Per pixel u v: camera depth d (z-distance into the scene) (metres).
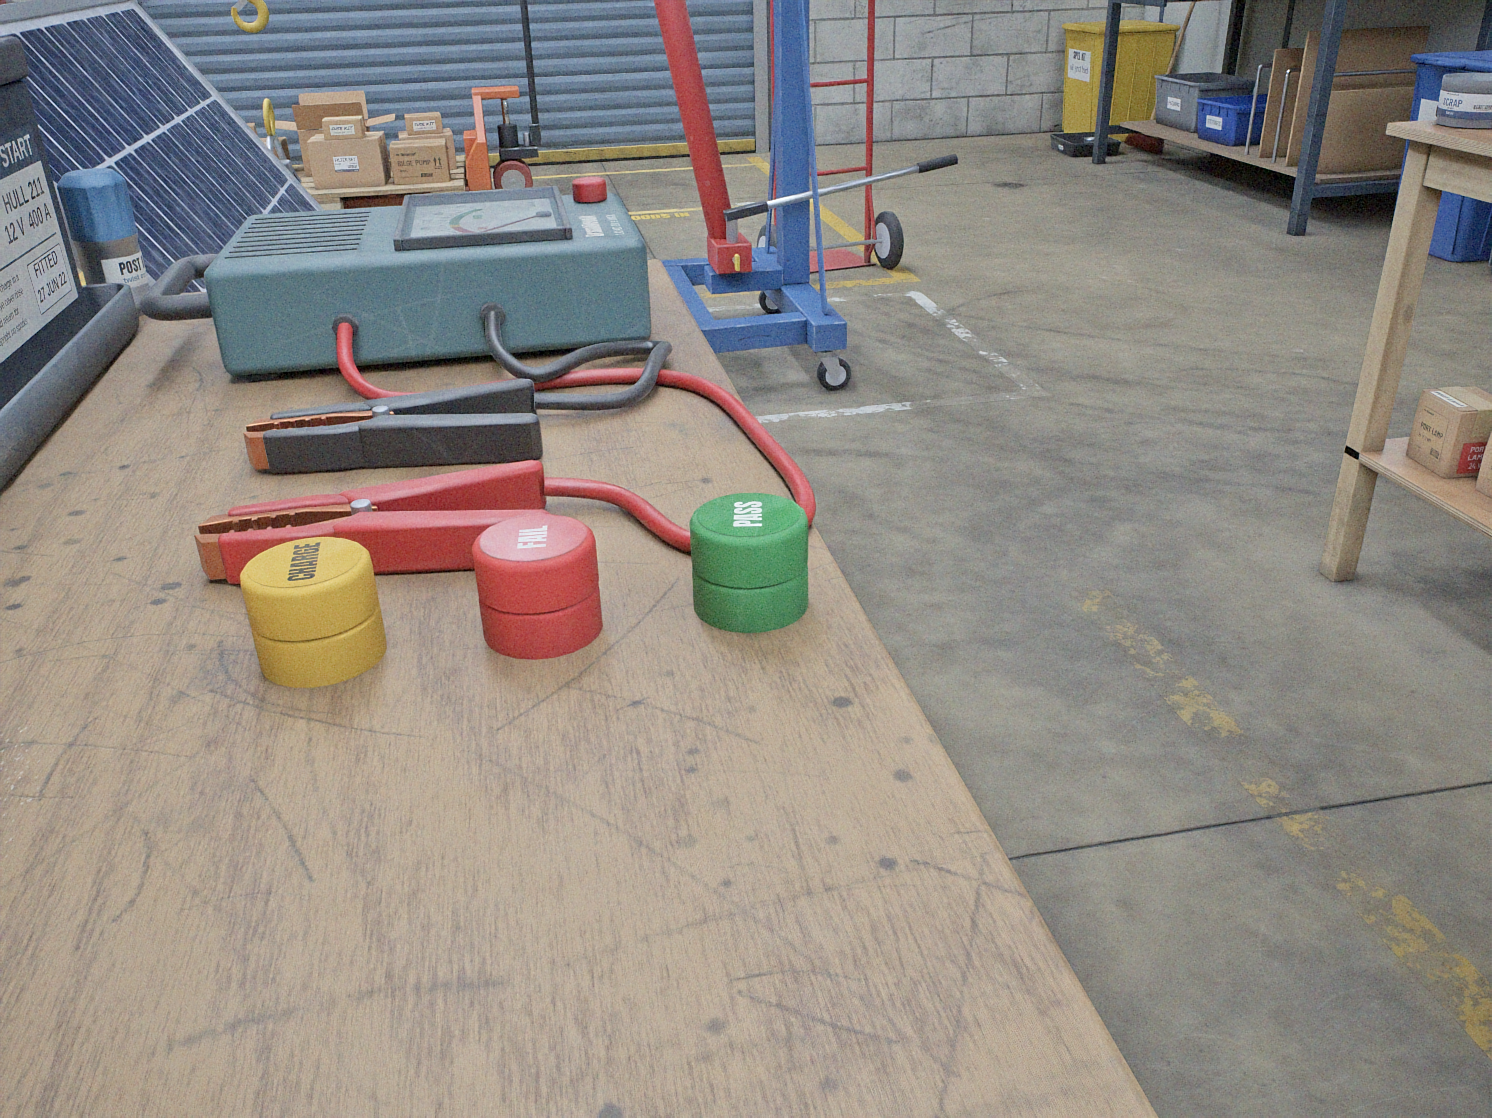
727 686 0.398
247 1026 0.278
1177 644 2.082
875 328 3.763
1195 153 6.403
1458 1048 1.328
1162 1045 1.342
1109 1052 0.266
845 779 0.353
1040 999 0.279
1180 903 1.535
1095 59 6.558
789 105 3.262
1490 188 1.804
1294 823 1.664
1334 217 4.972
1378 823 1.660
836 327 3.140
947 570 2.342
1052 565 2.349
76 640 0.436
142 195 1.069
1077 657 2.053
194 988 0.289
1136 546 2.411
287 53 6.150
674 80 3.201
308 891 0.317
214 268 0.655
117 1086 0.265
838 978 0.287
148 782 0.361
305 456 0.562
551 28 6.326
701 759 0.364
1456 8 4.733
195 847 0.334
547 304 0.695
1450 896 1.533
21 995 0.288
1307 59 4.728
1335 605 2.185
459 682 0.405
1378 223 4.856
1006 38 6.880
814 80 6.779
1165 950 1.465
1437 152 1.898
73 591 0.469
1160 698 1.939
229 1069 0.268
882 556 2.401
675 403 0.639
